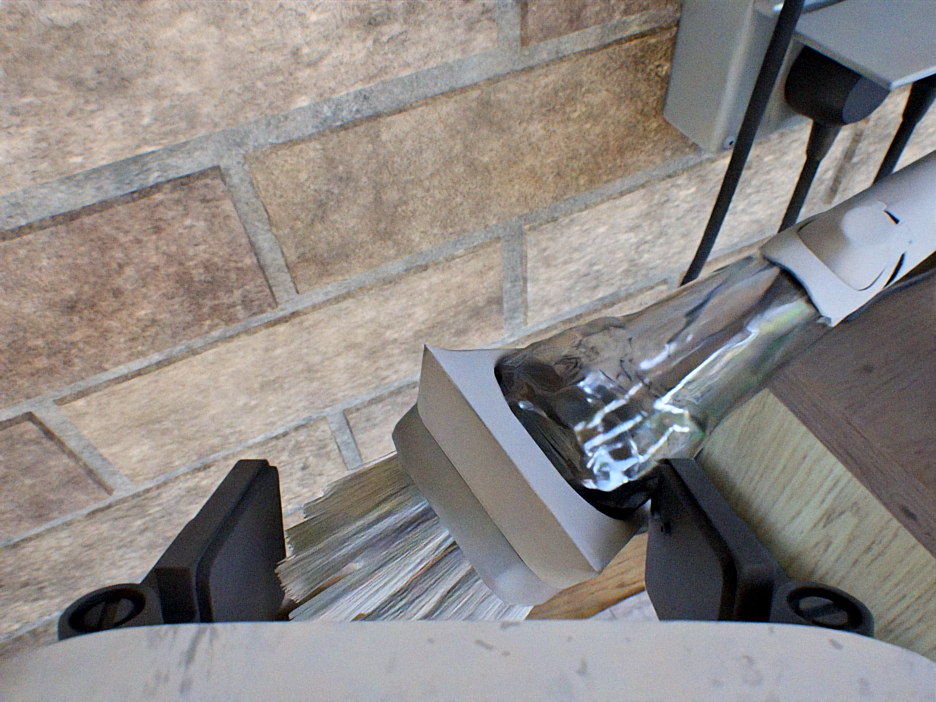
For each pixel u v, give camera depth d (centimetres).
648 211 37.4
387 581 12.7
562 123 30.3
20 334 25.8
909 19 23.6
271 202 26.7
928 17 23.6
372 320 33.9
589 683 5.7
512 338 41.0
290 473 40.3
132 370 30.0
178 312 28.3
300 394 35.5
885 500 40.6
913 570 40.6
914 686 5.8
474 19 24.9
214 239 26.6
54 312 25.8
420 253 32.6
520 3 25.7
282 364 33.3
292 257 29.0
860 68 21.9
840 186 44.0
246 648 6.2
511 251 35.4
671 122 31.6
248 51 22.3
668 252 41.1
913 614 42.1
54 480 32.1
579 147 31.8
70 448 31.7
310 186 27.0
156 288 27.0
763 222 43.4
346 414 38.6
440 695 5.6
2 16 18.8
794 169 40.7
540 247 35.6
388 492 13.8
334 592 12.4
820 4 26.0
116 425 31.4
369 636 6.3
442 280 34.1
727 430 54.0
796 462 47.2
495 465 10.9
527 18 25.9
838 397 41.5
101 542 37.1
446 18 24.4
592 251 37.8
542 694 5.6
